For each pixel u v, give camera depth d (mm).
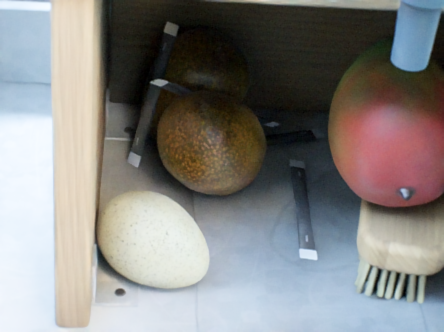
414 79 691
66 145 622
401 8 477
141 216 711
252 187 840
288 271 767
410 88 685
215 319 724
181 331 713
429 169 689
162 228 710
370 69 702
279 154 878
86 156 627
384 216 735
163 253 709
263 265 770
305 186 837
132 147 850
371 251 718
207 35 838
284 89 914
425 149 682
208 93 790
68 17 574
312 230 805
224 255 775
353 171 701
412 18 474
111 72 898
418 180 694
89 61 591
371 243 717
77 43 584
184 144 771
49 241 773
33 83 933
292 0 567
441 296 759
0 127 878
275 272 765
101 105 764
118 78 902
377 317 737
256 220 809
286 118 919
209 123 766
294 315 733
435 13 473
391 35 887
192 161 773
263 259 775
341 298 749
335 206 830
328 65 902
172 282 720
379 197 711
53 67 593
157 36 880
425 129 681
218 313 729
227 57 835
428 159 685
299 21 877
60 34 580
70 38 582
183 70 828
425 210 743
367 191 709
